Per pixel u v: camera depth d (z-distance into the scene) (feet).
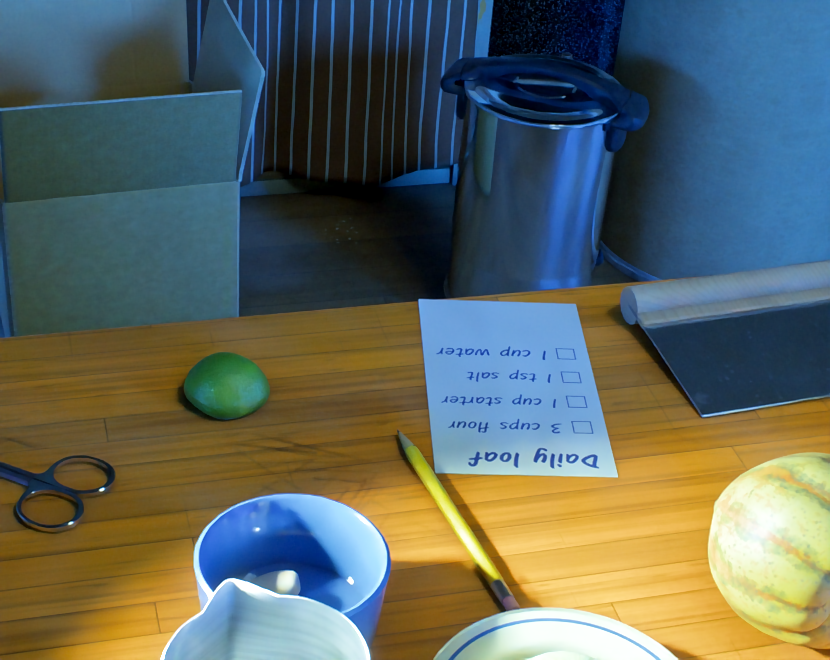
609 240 8.193
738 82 7.266
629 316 3.163
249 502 2.414
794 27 7.072
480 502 2.682
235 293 6.971
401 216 8.461
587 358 3.057
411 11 8.039
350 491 2.682
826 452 2.866
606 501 2.708
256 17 7.739
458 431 2.837
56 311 6.731
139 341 3.003
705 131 7.461
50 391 2.854
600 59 8.938
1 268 6.712
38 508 2.590
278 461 2.734
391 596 2.478
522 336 3.105
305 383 2.929
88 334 3.010
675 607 2.502
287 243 8.147
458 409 2.891
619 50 7.852
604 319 3.181
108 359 2.948
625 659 2.336
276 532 2.461
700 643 2.440
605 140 6.928
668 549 2.616
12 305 6.645
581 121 6.789
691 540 2.639
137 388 2.880
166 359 2.961
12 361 2.921
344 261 8.040
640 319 3.118
